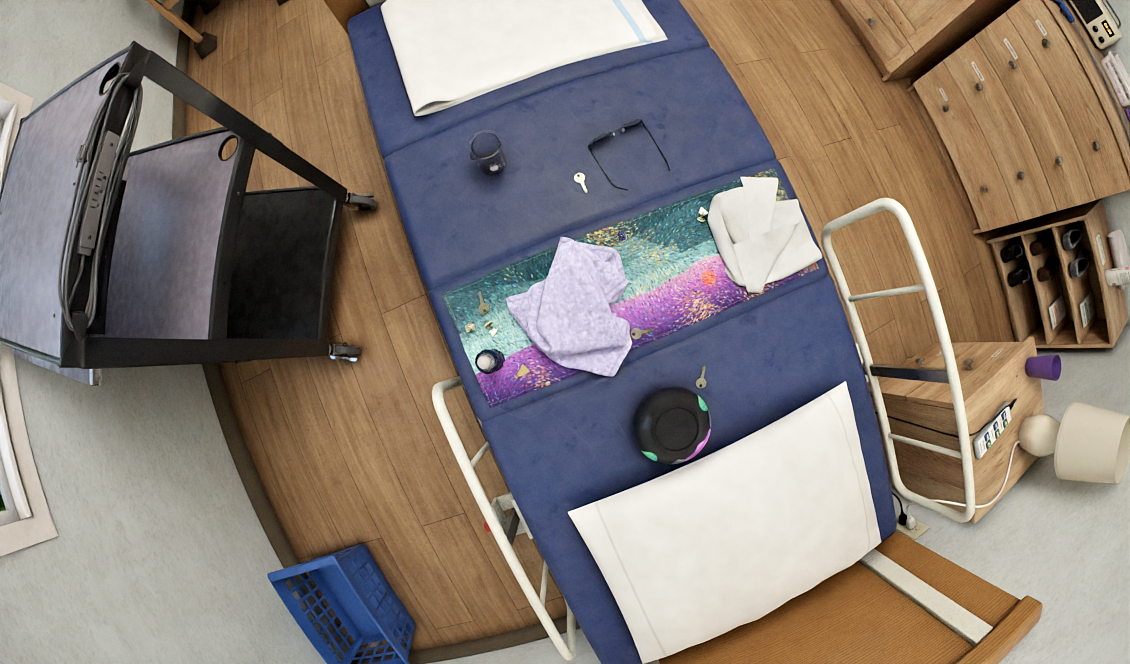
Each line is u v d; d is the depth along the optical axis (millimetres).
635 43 894
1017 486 767
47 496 469
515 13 898
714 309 873
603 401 868
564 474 863
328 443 1391
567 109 891
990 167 1157
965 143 1239
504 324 873
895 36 1208
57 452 552
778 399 867
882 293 803
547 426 867
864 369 964
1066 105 657
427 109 879
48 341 352
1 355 424
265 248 1221
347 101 1439
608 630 848
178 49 1369
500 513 1050
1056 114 720
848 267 1410
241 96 1446
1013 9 661
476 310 874
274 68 1450
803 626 774
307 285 1216
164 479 923
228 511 1147
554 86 899
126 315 739
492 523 867
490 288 876
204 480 1100
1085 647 216
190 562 872
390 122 892
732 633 873
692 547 737
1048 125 779
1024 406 772
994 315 1401
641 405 824
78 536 519
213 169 749
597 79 894
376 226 1419
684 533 741
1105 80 462
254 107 1443
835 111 1434
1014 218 1126
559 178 885
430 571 1374
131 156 755
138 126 1104
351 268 1414
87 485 619
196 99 562
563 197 884
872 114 1434
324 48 1451
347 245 1417
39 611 286
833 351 870
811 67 1441
